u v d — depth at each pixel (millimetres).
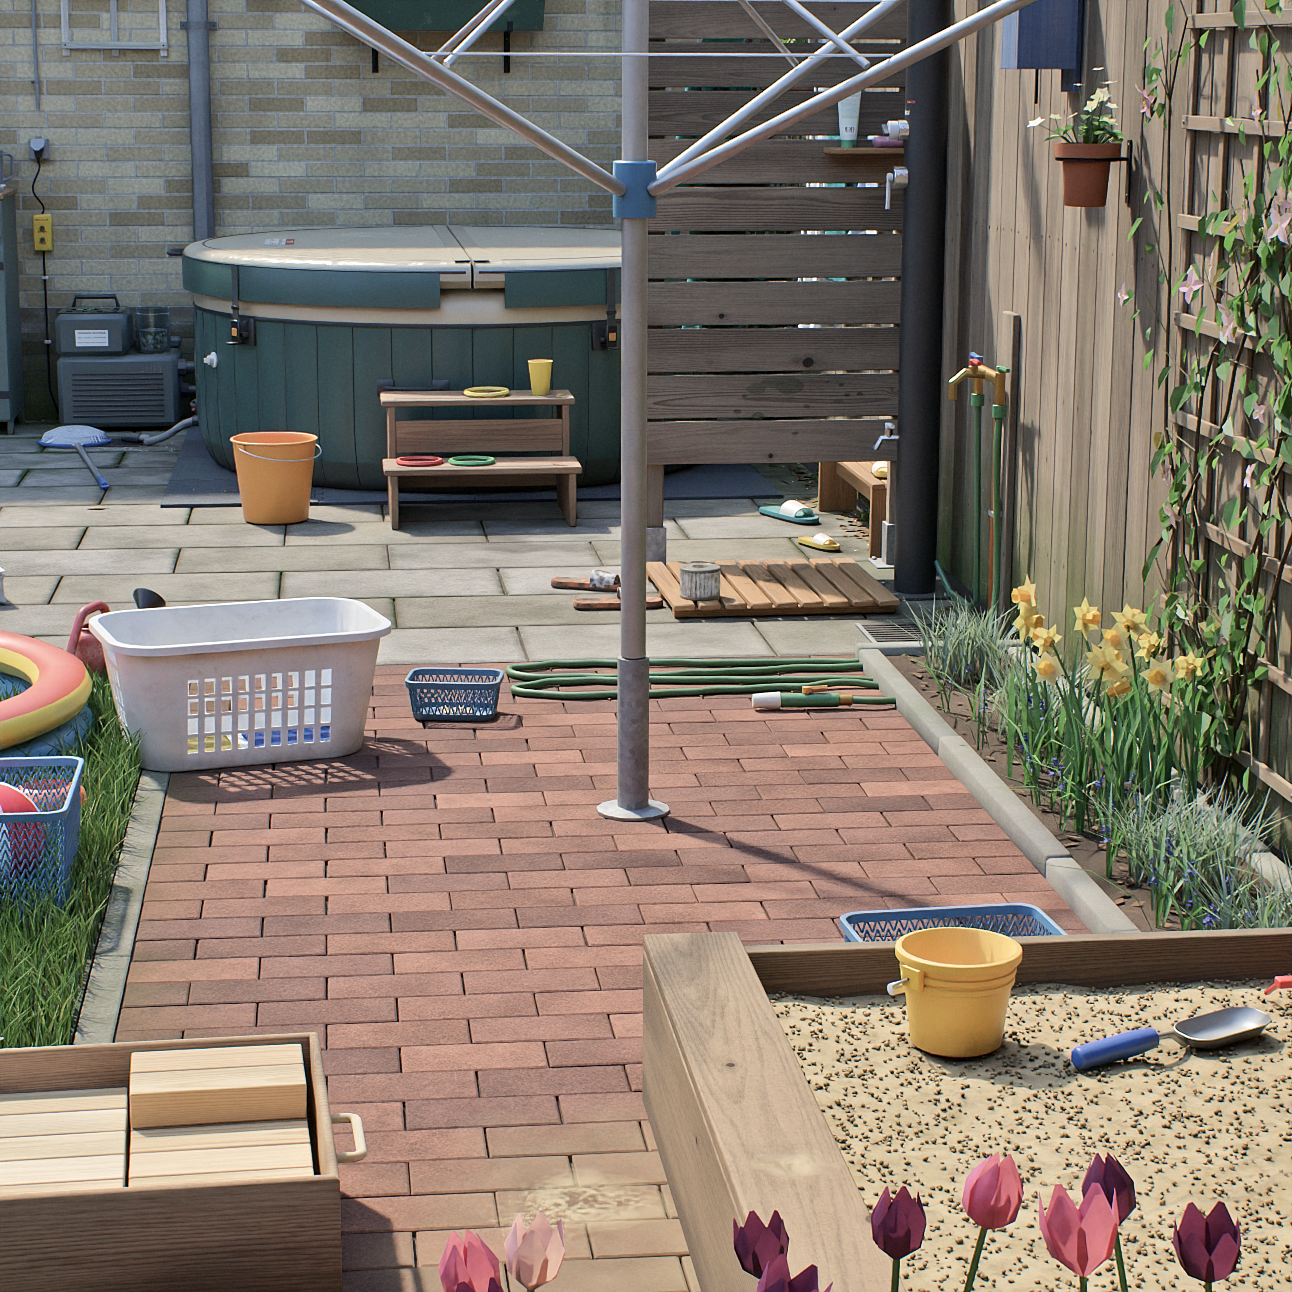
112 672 5468
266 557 7716
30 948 4154
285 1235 2966
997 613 6702
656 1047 3524
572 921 4479
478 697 5799
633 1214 3349
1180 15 5241
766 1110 3046
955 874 4747
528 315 8653
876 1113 3262
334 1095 3728
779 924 4470
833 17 7265
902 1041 3497
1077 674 5622
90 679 5595
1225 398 5021
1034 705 5288
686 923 4475
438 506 8605
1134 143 5552
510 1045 3917
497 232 9941
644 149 4856
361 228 10197
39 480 9097
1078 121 5964
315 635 5394
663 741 5661
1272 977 3747
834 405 7490
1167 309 5244
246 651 5361
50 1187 3059
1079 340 5992
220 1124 3245
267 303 8806
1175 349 5316
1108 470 5788
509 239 9563
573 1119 3648
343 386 8712
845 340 7455
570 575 7470
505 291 8585
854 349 7463
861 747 5619
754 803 5195
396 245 9239
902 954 3429
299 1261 2975
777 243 7376
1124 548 5688
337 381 8714
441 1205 3373
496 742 5647
